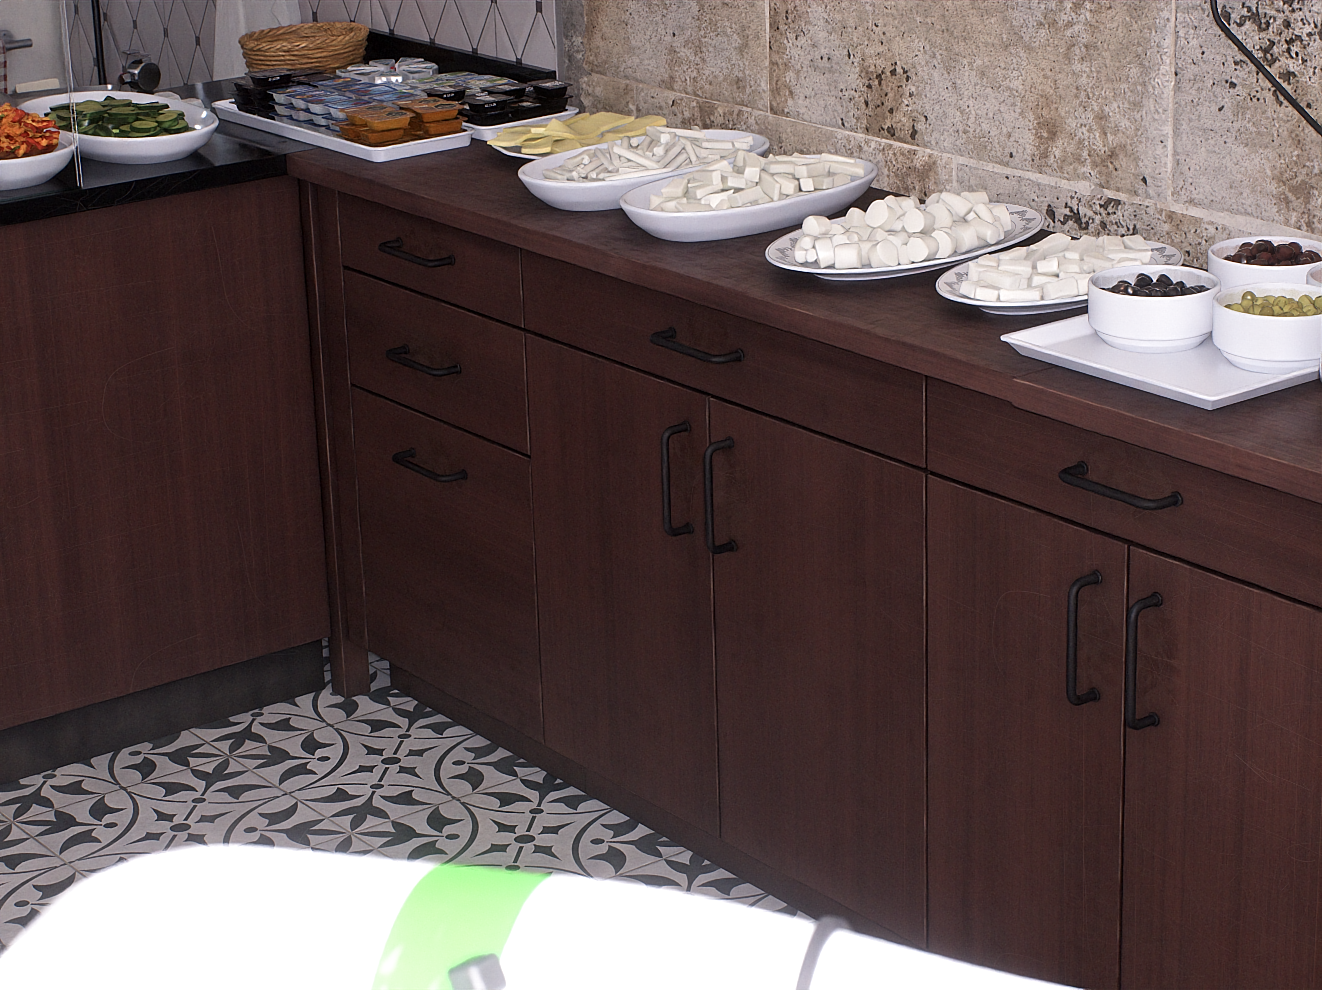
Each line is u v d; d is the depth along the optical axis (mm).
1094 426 2844
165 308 4002
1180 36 3263
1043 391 2892
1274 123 3180
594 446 3650
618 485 3626
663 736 3669
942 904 3286
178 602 4128
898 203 3407
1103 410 2829
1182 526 2848
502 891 807
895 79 3660
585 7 4164
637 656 3677
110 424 3994
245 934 795
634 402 3558
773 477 3365
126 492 4035
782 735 3463
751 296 3255
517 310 3724
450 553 3995
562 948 781
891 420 3171
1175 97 3289
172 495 4080
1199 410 2805
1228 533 2800
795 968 776
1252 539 2777
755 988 769
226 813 3954
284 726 4228
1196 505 2827
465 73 4333
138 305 3976
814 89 3792
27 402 3911
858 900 3413
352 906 802
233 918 800
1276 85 3071
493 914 795
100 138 3963
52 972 769
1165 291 3015
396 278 3949
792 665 3416
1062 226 3482
